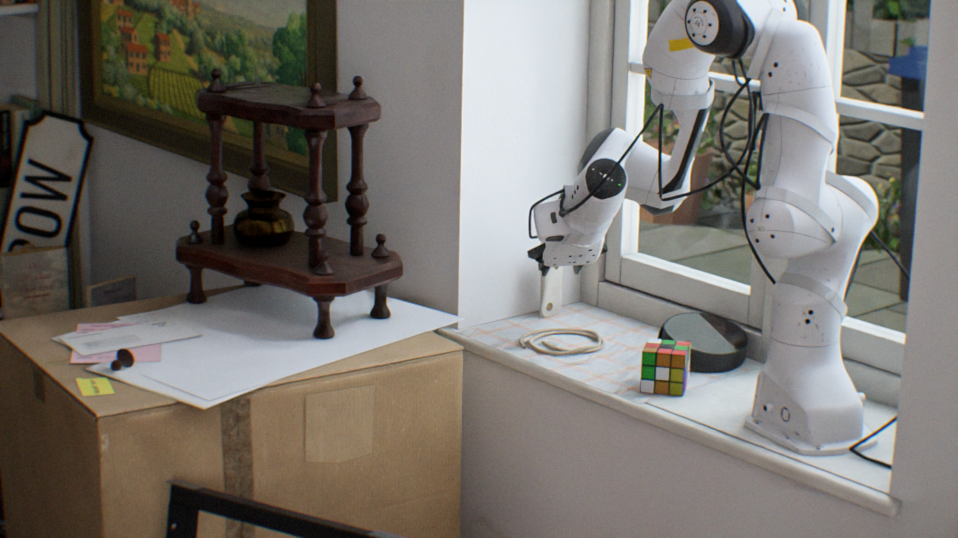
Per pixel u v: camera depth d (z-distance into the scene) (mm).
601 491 2776
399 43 3047
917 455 2256
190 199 3725
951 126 2149
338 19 3187
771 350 2553
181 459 2481
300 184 3297
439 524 2806
